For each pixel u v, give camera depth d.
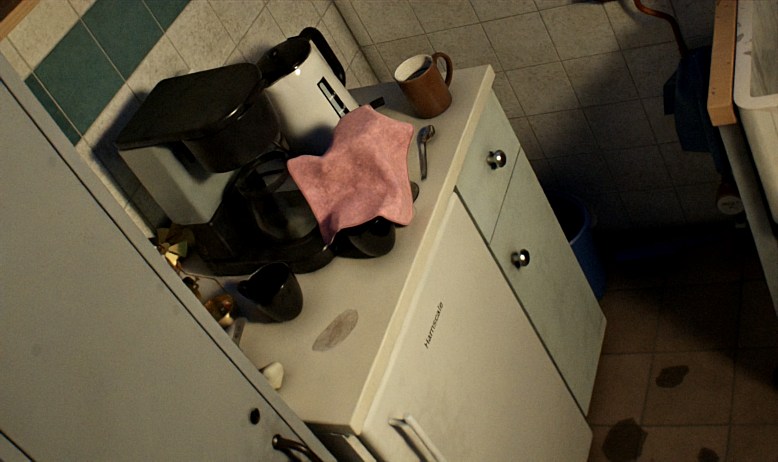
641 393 2.025
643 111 2.183
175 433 1.011
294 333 1.407
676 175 2.272
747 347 1.986
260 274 1.451
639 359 2.105
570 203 2.314
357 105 1.767
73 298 0.932
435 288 1.480
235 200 1.593
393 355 1.349
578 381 1.939
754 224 1.516
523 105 2.300
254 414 1.120
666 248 2.261
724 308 2.104
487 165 1.735
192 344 1.062
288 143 1.752
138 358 0.989
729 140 1.425
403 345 1.372
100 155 1.593
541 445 1.716
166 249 1.432
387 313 1.352
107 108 1.627
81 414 0.908
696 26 1.987
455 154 1.595
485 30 2.195
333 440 1.256
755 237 1.533
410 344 1.389
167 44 1.785
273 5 2.094
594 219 2.220
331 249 1.500
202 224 1.540
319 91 1.683
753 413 1.845
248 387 1.127
